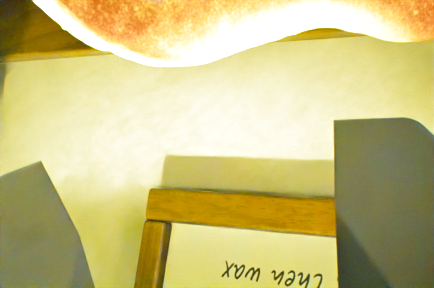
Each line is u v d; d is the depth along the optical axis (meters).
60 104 0.843
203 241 0.690
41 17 0.823
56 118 0.843
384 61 0.621
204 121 0.722
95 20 0.285
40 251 0.154
